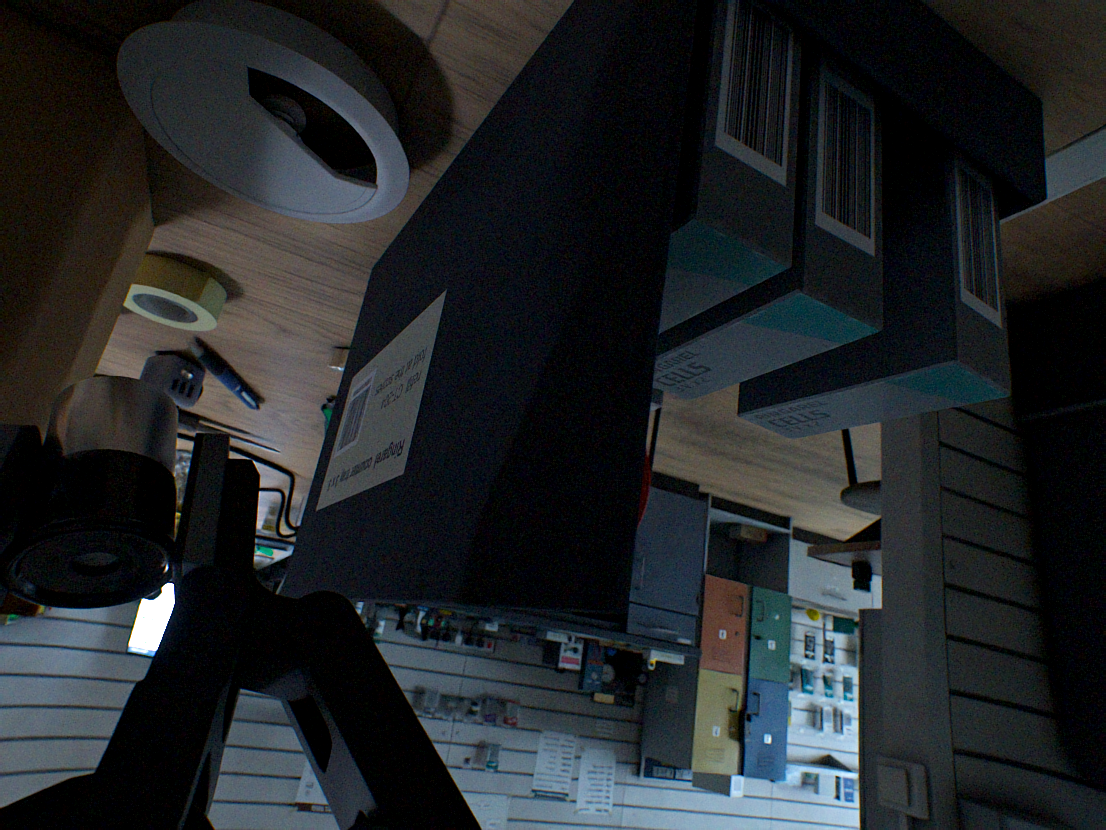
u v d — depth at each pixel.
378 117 0.225
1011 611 1.491
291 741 3.075
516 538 0.126
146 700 0.104
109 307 0.320
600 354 0.120
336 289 0.390
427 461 0.184
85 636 2.848
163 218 0.346
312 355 0.492
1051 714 1.476
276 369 0.532
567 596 0.106
